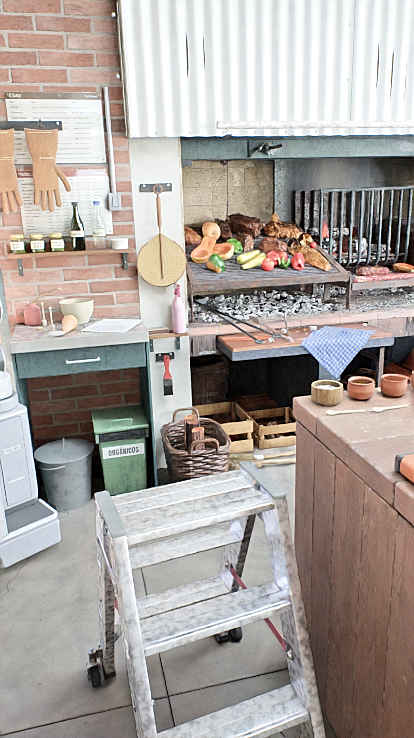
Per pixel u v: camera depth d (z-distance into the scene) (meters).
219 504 1.334
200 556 2.381
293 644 1.345
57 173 2.564
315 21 2.626
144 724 1.181
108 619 1.569
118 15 2.500
